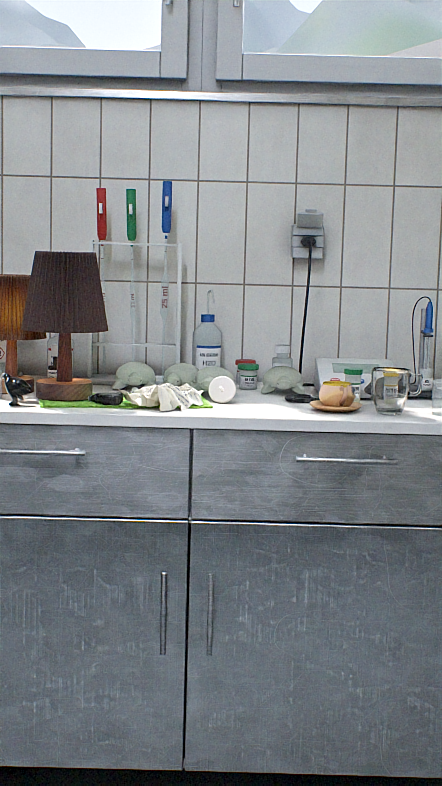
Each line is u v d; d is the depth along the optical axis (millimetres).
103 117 2876
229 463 2373
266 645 2420
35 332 2570
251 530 2390
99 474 2376
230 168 2890
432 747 2446
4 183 2897
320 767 2453
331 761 2451
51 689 2434
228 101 2859
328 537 2391
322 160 2887
